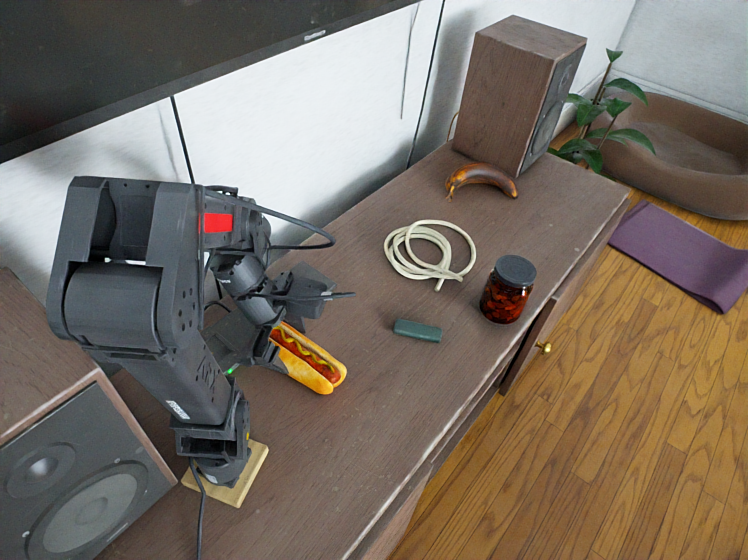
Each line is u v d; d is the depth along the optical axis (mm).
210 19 525
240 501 600
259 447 643
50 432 396
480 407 1153
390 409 710
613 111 1320
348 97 942
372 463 653
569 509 1127
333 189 1070
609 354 1440
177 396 434
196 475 587
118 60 471
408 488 659
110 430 454
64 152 571
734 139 2122
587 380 1373
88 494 475
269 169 872
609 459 1216
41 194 576
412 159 1292
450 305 852
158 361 346
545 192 1099
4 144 431
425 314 836
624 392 1352
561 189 1110
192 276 343
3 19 382
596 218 1044
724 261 1723
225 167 787
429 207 1038
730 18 2051
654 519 1120
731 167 2060
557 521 1107
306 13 625
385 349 781
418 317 830
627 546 1077
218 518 595
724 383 1390
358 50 892
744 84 2148
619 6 2072
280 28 606
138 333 312
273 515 601
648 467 1206
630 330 1507
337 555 575
